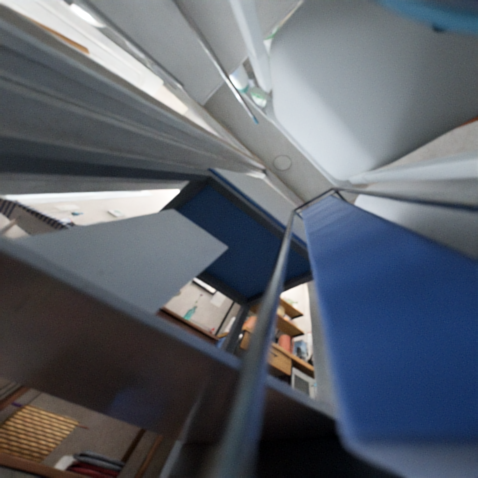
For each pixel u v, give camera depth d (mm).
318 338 634
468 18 74
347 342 109
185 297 1474
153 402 261
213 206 628
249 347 108
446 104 297
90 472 568
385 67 282
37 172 193
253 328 124
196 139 604
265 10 501
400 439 65
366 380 86
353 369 94
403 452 66
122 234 247
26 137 254
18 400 672
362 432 72
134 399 264
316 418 219
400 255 151
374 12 256
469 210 116
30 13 833
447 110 301
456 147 663
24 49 211
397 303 113
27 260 137
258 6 480
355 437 73
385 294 125
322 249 254
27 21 245
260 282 783
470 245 360
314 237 321
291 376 1202
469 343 77
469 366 71
